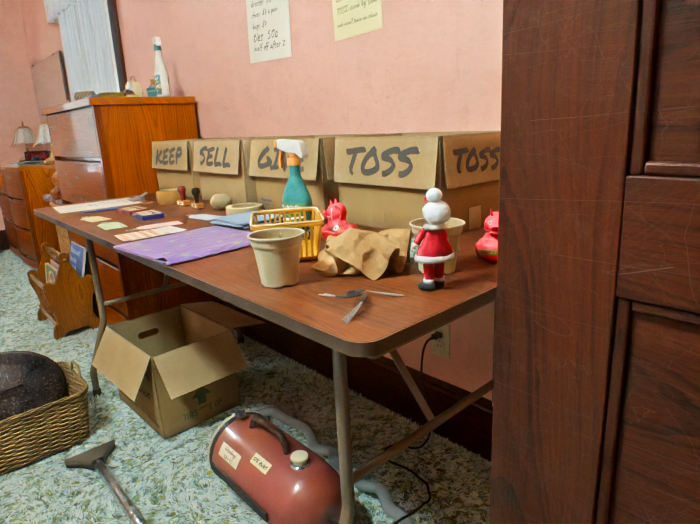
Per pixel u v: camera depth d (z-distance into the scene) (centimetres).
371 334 62.2
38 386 172.3
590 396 44.5
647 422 42.5
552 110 41.8
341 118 168.5
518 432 51.1
